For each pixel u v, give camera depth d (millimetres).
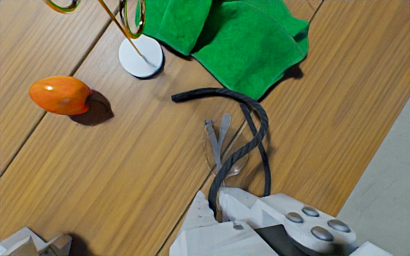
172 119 167
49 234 157
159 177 167
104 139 160
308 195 184
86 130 159
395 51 191
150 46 157
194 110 169
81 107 138
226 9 141
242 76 163
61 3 154
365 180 430
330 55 183
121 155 162
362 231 414
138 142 164
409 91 194
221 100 171
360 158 190
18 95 152
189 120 169
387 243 368
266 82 166
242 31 150
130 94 162
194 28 148
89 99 143
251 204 89
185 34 151
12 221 154
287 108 179
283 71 169
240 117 174
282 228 64
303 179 183
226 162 111
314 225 55
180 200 170
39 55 153
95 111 159
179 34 150
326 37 182
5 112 151
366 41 187
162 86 165
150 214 167
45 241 157
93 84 158
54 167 156
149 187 166
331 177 187
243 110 167
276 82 177
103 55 159
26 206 155
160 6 159
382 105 191
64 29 154
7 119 151
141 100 163
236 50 156
